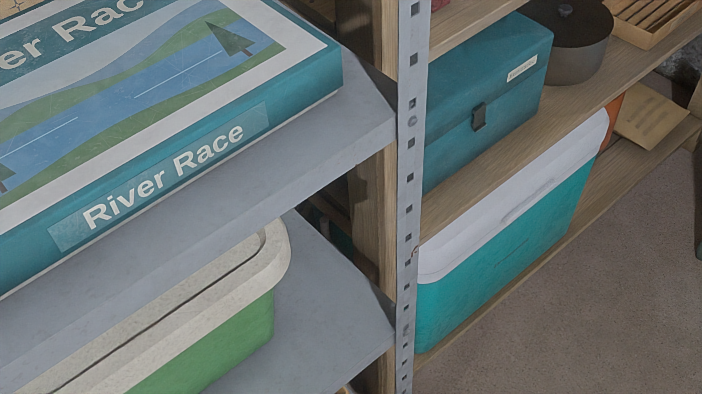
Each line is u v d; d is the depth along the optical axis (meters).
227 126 0.572
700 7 1.400
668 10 1.402
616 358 1.528
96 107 0.576
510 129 1.186
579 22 1.235
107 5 0.674
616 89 1.260
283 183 0.583
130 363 0.682
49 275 0.533
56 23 0.659
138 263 0.536
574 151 1.280
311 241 1.043
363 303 0.967
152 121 0.562
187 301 0.738
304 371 0.904
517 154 1.166
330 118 0.633
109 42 0.635
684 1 1.419
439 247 1.139
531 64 1.099
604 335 1.566
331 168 0.612
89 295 0.519
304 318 0.956
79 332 0.515
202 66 0.605
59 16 0.666
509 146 1.179
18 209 0.506
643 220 1.773
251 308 0.821
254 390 0.891
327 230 1.340
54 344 0.504
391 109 0.637
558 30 1.225
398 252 0.791
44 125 0.565
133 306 0.539
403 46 0.573
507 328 1.590
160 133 0.552
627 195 1.829
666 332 1.564
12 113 0.577
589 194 1.683
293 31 0.632
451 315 1.374
